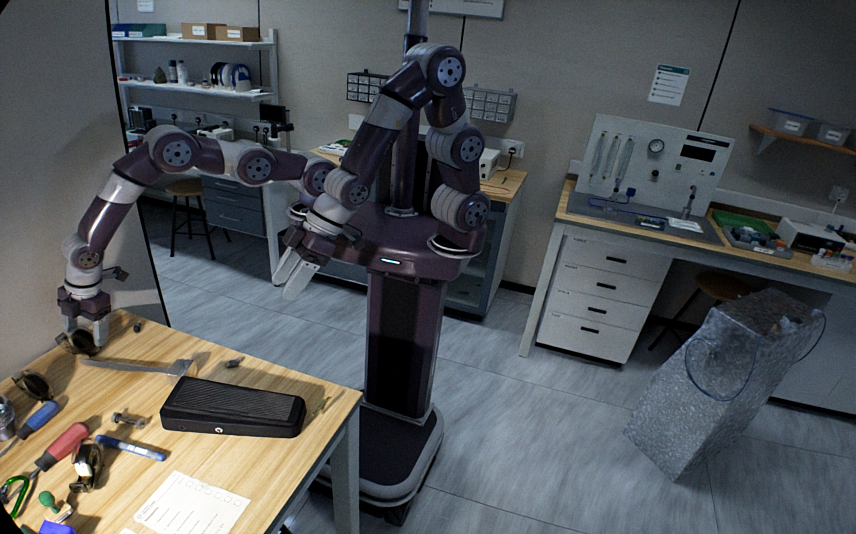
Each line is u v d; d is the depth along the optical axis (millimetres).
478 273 2470
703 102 2154
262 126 2934
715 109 2152
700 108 2172
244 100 2938
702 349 1550
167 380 853
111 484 631
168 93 3096
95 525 562
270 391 809
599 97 2299
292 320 2454
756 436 1980
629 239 1909
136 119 3006
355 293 2771
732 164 2248
